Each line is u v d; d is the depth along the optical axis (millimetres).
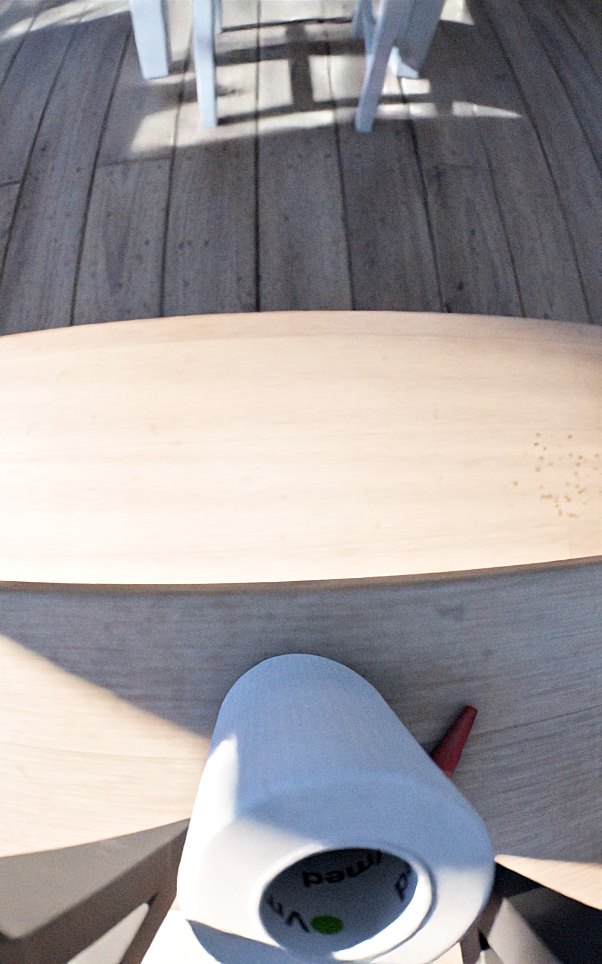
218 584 149
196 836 55
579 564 143
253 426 434
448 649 133
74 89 949
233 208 941
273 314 447
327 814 55
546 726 133
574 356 473
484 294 969
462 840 56
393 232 966
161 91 966
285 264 936
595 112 1098
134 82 964
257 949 51
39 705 121
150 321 436
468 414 453
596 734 134
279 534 426
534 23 1141
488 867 55
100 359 428
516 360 465
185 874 52
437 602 135
